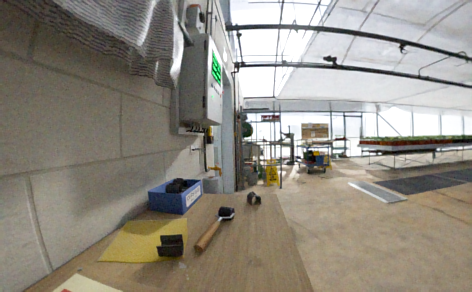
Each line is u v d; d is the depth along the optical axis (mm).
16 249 131
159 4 342
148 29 317
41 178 191
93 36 232
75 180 264
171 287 206
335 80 4248
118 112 408
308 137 7105
